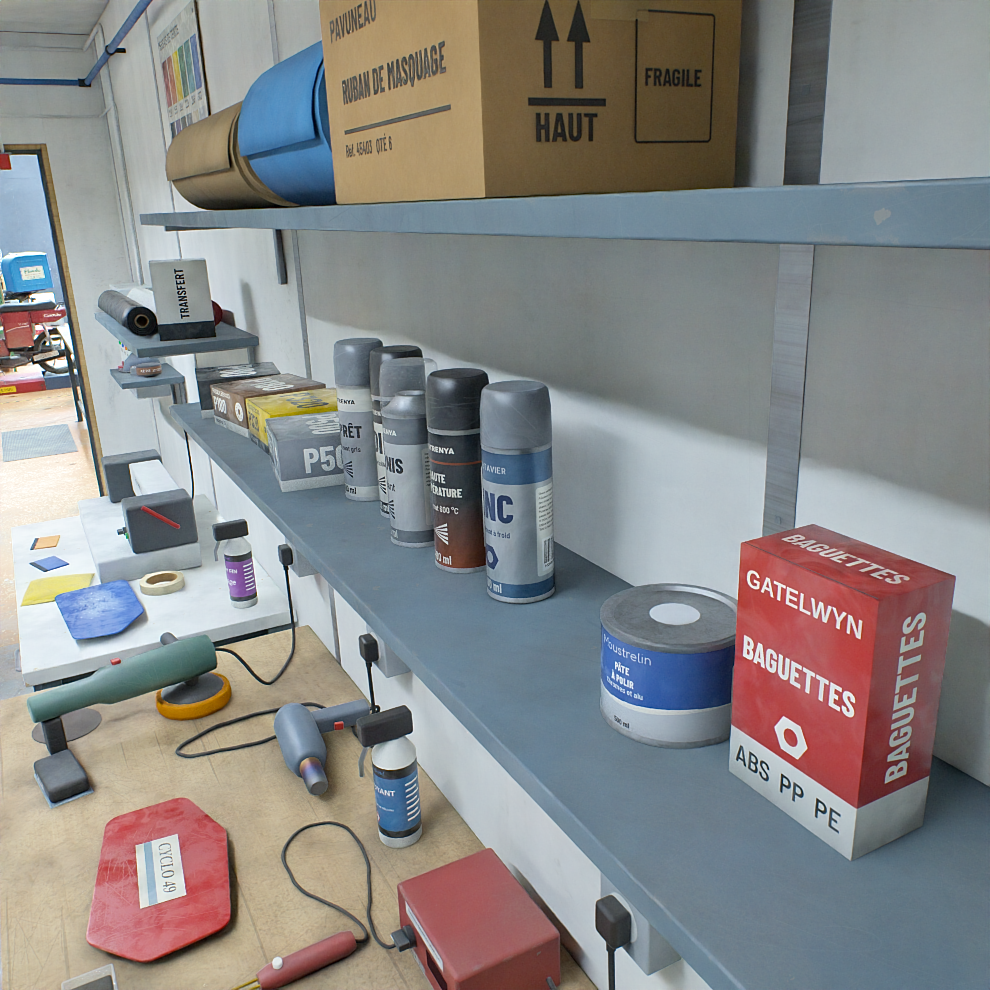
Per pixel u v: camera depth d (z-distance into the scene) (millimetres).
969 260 519
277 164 1018
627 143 589
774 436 678
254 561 2501
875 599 459
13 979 1157
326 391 1499
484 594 872
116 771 1582
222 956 1180
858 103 564
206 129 1334
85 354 3880
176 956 1183
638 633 619
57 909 1272
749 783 575
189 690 1755
